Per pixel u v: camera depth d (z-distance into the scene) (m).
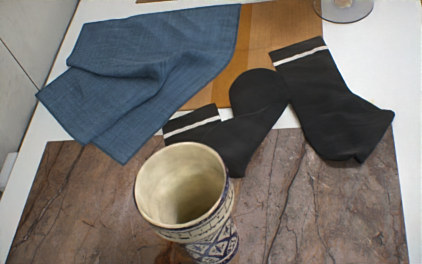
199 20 0.767
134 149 0.643
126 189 0.609
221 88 0.671
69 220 0.601
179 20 0.779
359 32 0.679
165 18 0.791
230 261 0.520
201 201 0.515
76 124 0.701
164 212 0.482
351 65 0.647
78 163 0.653
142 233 0.566
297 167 0.570
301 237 0.517
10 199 0.648
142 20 0.802
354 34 0.679
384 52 0.647
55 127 0.709
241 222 0.545
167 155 0.464
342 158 0.549
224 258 0.506
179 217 0.510
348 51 0.663
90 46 0.801
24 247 0.592
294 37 0.697
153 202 0.470
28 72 0.818
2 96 0.748
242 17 0.749
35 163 0.676
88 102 0.722
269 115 0.613
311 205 0.537
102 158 0.648
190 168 0.483
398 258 0.479
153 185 0.470
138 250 0.554
